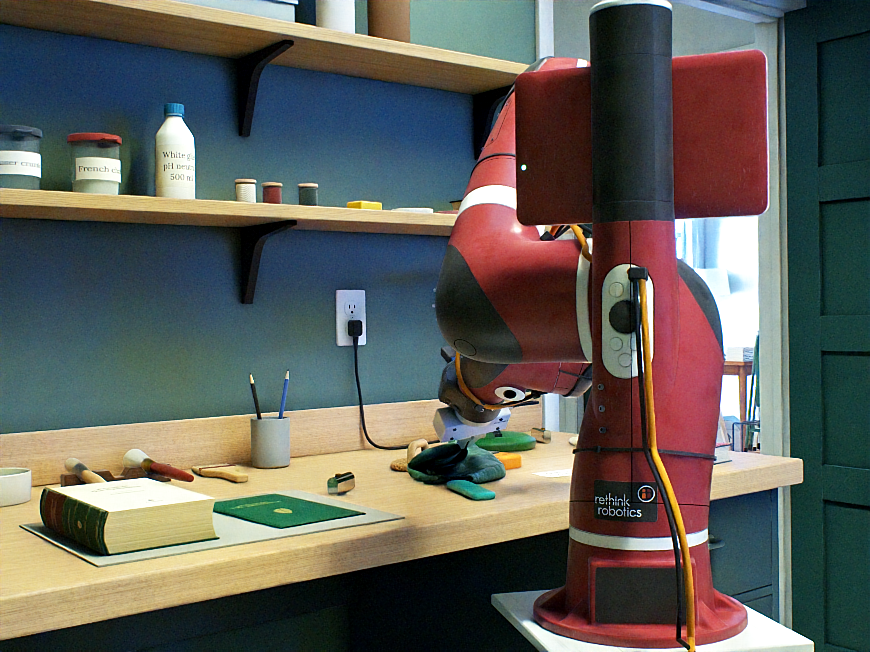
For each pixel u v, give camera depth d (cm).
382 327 222.6
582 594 102.1
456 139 235.2
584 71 108.8
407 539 137.3
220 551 124.7
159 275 191.9
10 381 175.6
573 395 160.0
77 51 182.7
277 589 200.6
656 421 100.2
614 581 98.8
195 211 173.6
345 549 131.4
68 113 181.7
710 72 104.0
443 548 141.0
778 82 318.8
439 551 140.6
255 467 191.9
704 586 101.3
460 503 153.6
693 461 100.6
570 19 446.2
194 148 196.2
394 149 224.6
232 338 200.9
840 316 300.0
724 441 831.7
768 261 323.3
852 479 298.0
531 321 111.2
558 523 154.3
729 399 1022.8
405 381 226.3
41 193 158.1
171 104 180.3
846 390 300.5
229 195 200.6
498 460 179.3
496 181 125.5
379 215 196.5
